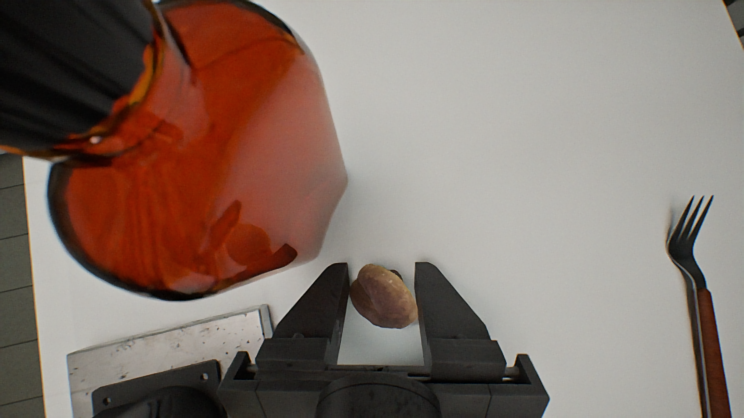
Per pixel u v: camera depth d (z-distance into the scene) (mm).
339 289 179
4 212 1026
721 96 255
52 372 214
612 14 263
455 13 258
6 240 1013
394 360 219
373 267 191
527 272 230
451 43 254
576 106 250
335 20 254
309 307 166
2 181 1040
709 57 260
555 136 246
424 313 158
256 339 201
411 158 240
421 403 106
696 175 245
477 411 121
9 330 975
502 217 235
